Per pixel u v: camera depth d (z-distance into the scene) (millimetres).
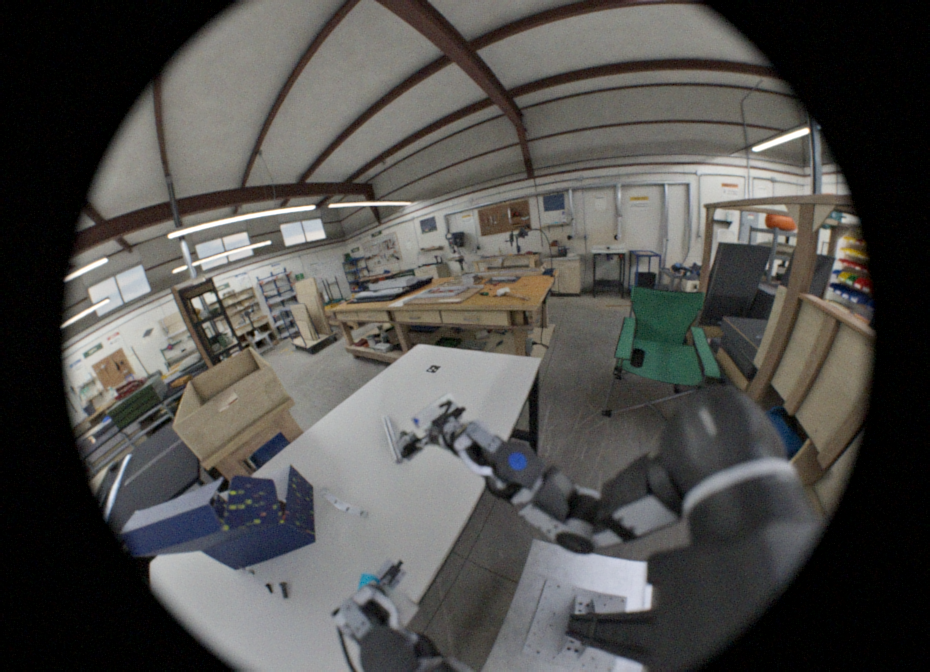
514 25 1181
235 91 977
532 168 3600
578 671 182
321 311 3846
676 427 153
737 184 1895
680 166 2349
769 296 892
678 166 2368
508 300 1545
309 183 4023
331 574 310
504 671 221
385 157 4117
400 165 4909
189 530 140
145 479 358
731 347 975
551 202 3820
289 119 1907
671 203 2728
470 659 396
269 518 289
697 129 1870
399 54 1470
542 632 297
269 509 302
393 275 6190
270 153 2449
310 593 260
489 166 4015
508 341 2375
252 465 1323
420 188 4994
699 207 2476
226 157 1888
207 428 515
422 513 459
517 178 3894
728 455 92
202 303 2074
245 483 269
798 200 290
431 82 2125
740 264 1017
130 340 1997
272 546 313
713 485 90
